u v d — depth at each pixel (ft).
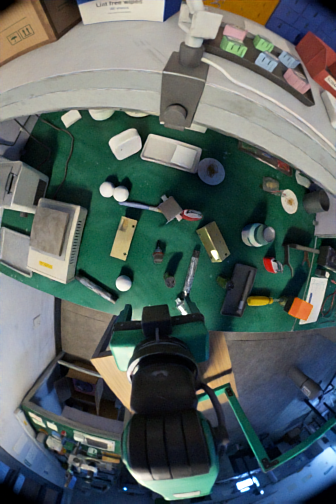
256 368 4.641
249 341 4.509
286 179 1.557
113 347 0.488
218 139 1.471
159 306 0.611
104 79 0.370
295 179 1.569
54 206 1.184
